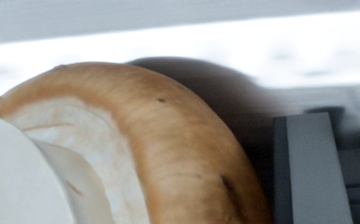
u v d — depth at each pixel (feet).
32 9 0.390
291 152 0.275
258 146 0.359
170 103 0.297
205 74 0.364
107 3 0.376
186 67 0.367
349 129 0.344
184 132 0.286
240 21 0.356
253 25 0.354
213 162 0.284
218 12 0.359
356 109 0.343
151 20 0.370
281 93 0.353
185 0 0.363
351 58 0.341
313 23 0.345
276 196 0.242
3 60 0.399
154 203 0.270
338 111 0.345
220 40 0.360
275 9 0.350
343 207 0.229
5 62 0.398
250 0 0.353
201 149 0.284
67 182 0.266
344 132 0.345
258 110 0.357
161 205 0.269
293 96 0.351
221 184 0.281
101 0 0.377
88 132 0.303
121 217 0.278
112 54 0.378
